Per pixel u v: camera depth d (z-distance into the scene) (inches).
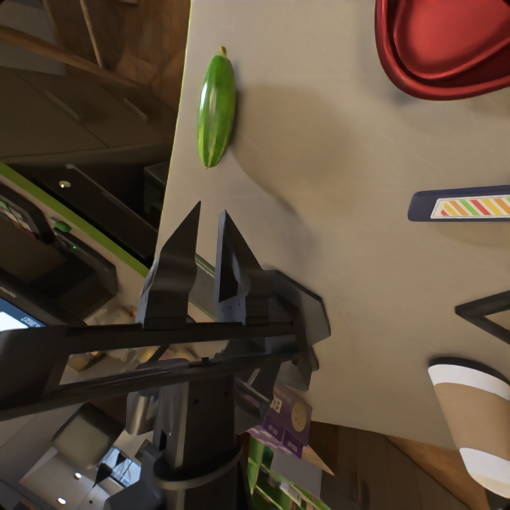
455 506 98.67
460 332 9.29
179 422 3.37
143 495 3.43
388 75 3.64
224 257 5.98
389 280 9.23
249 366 3.60
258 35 6.37
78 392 2.59
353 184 7.53
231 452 3.48
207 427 3.49
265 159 8.44
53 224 24.49
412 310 9.65
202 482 2.97
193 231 4.78
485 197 5.96
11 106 26.93
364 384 15.30
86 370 152.94
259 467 156.64
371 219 7.99
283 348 5.51
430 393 12.59
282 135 7.62
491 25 4.68
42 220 24.16
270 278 5.03
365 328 11.74
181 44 40.01
